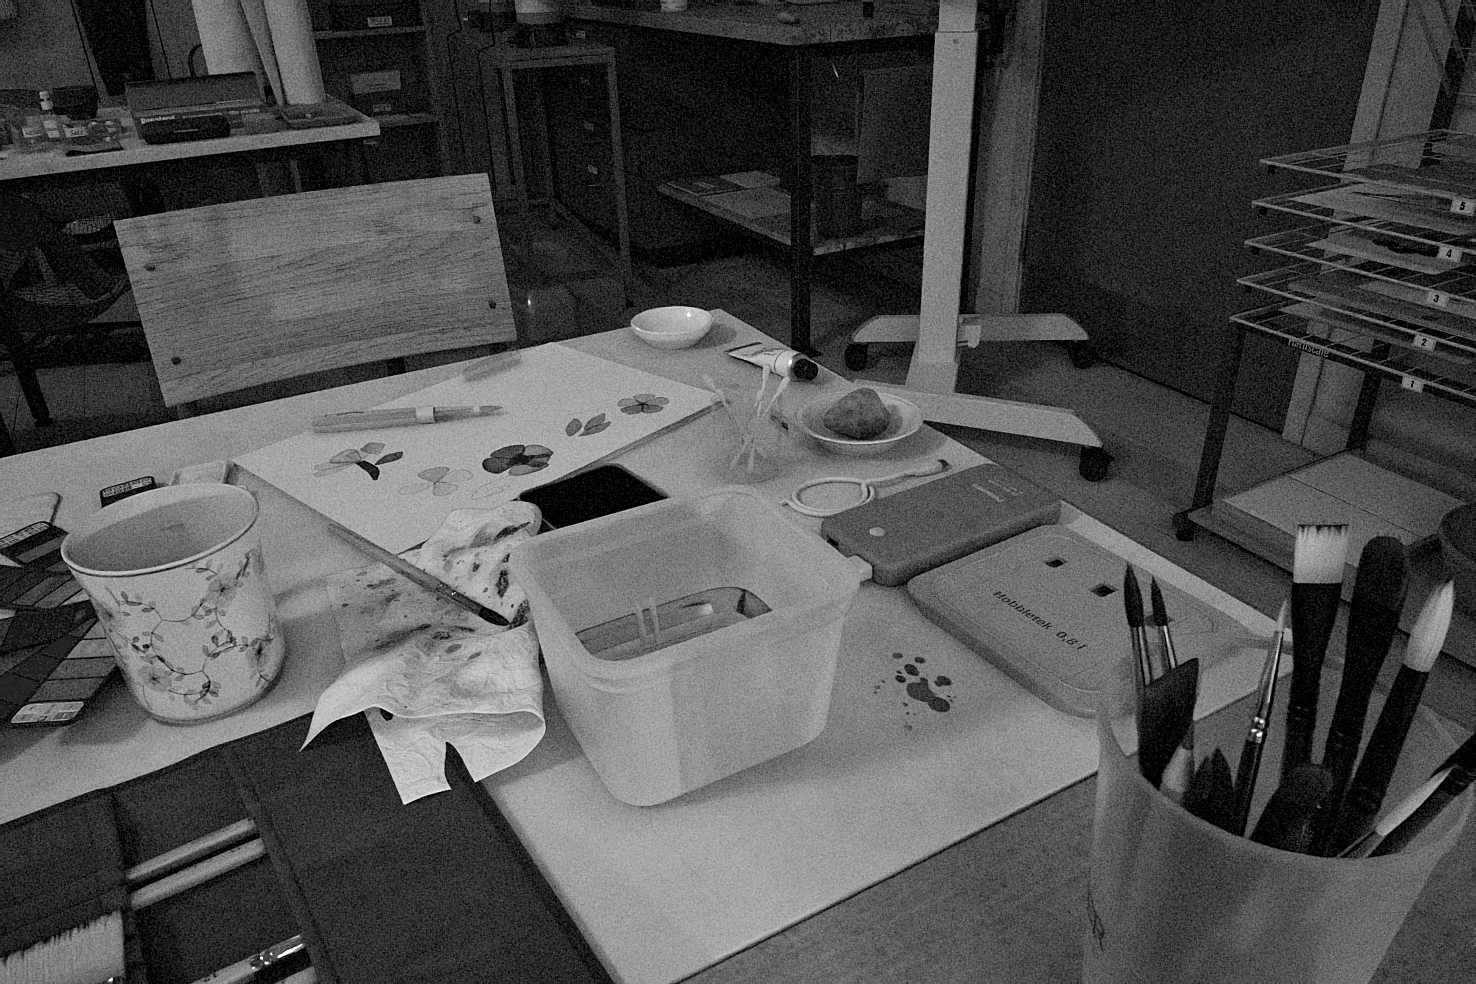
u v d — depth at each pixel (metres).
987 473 0.668
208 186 4.208
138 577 0.451
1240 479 2.245
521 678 0.488
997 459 2.360
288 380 2.909
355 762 0.458
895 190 3.456
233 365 1.179
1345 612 1.806
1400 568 0.254
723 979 0.369
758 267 3.745
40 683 0.499
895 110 2.698
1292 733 0.281
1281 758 0.287
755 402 0.671
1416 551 1.807
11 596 0.585
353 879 0.406
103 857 0.418
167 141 2.012
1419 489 1.976
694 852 0.421
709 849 0.422
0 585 0.597
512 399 0.825
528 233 3.164
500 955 0.368
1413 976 0.360
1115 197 2.677
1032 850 0.417
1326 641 0.274
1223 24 2.290
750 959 0.376
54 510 0.693
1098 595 0.573
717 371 0.878
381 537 0.640
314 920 0.382
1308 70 2.151
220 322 1.162
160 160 1.992
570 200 4.181
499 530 0.606
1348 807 0.266
